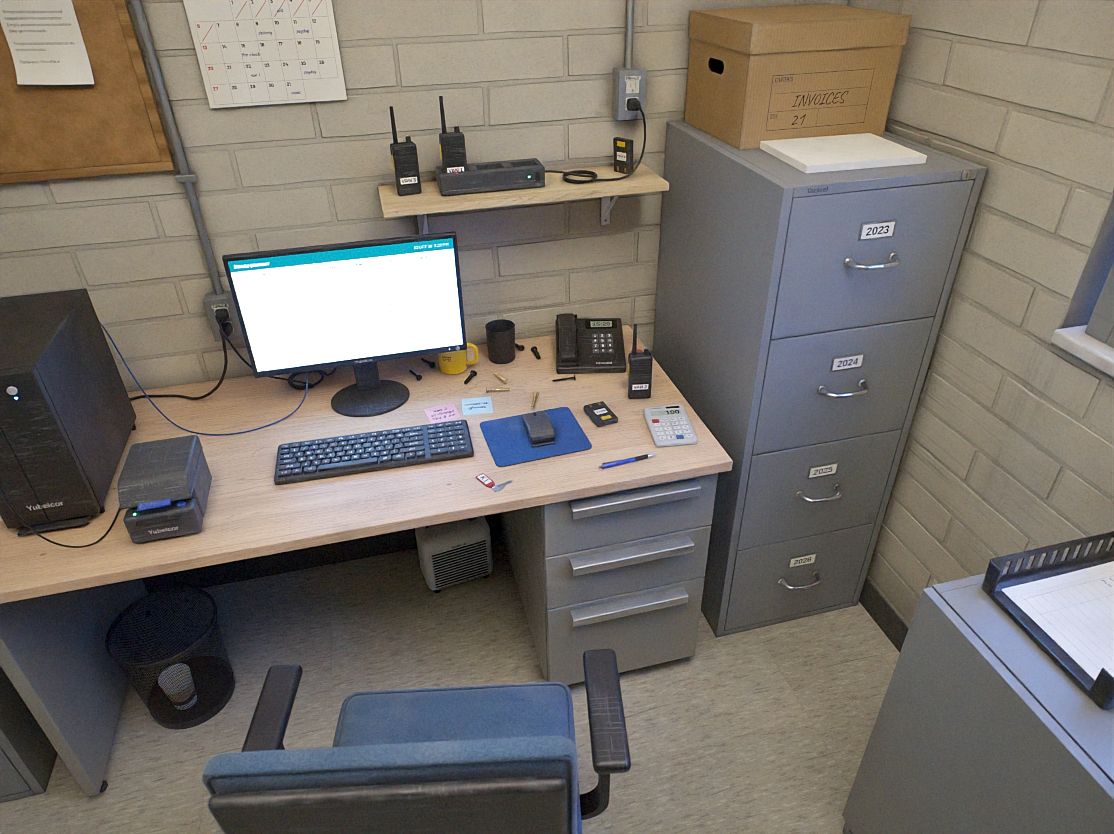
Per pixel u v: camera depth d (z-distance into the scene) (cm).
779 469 187.8
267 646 218.7
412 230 194.8
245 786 84.1
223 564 235.5
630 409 186.6
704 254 186.2
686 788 180.8
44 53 154.2
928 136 172.9
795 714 197.2
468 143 186.7
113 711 193.2
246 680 208.9
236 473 167.2
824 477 193.6
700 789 180.6
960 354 173.3
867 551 215.1
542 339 218.9
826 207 150.9
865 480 198.4
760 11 176.5
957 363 174.7
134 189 173.1
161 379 198.9
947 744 127.3
